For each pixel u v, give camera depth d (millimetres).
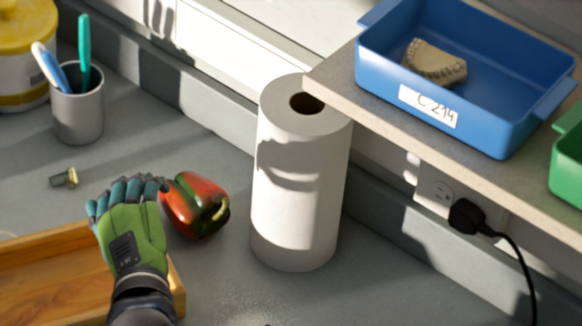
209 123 1907
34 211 1784
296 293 1718
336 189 1670
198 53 1824
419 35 1448
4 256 1680
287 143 1597
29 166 1842
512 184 1305
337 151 1620
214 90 1863
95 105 1837
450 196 1616
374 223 1791
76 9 1969
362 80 1374
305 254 1722
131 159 1865
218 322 1677
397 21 1412
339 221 1811
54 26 1864
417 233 1747
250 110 1839
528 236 1606
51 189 1814
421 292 1734
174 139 1898
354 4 1635
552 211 1283
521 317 1703
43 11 1885
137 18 1870
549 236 1584
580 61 1444
